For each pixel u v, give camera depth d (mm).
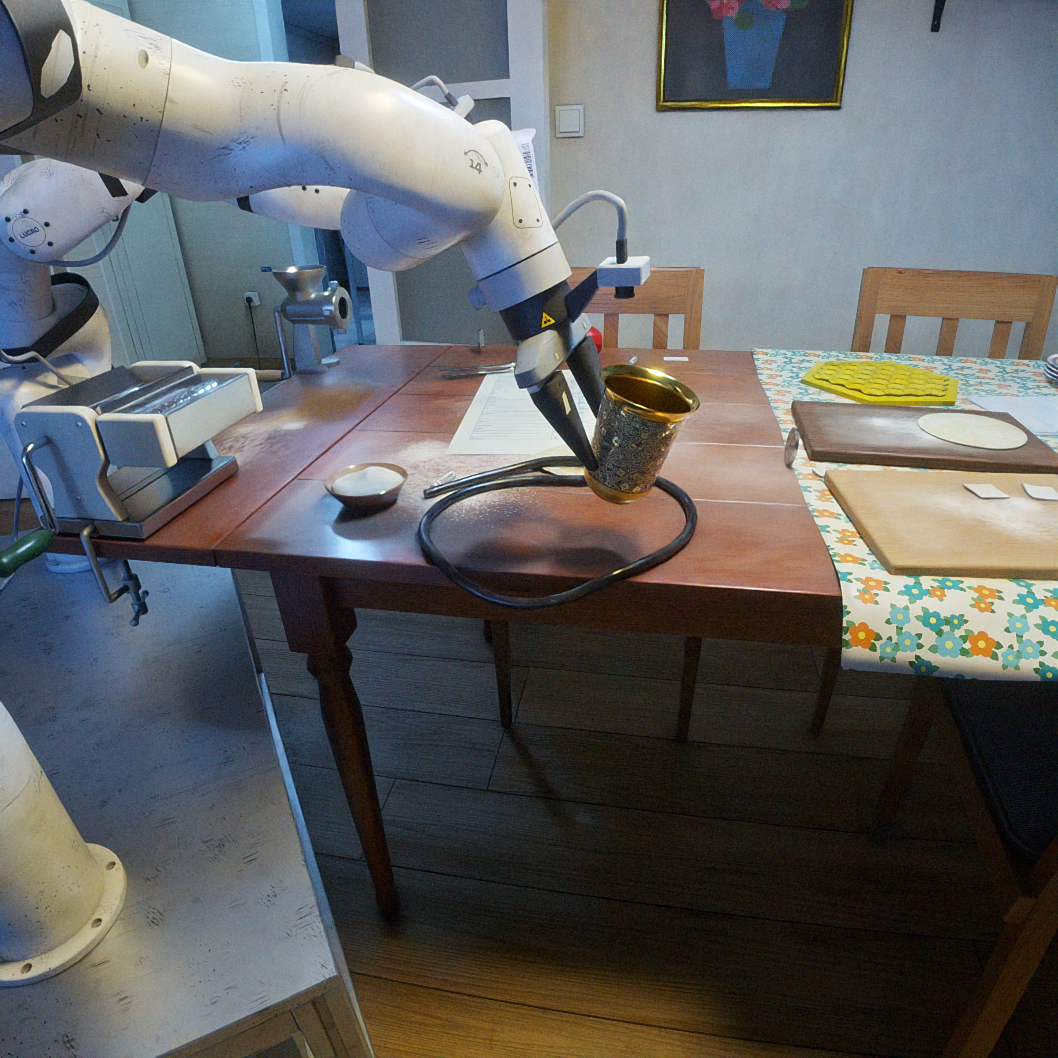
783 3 1590
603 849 1199
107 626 881
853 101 1670
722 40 1653
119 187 706
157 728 713
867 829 1211
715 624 703
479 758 1397
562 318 543
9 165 2031
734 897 1107
